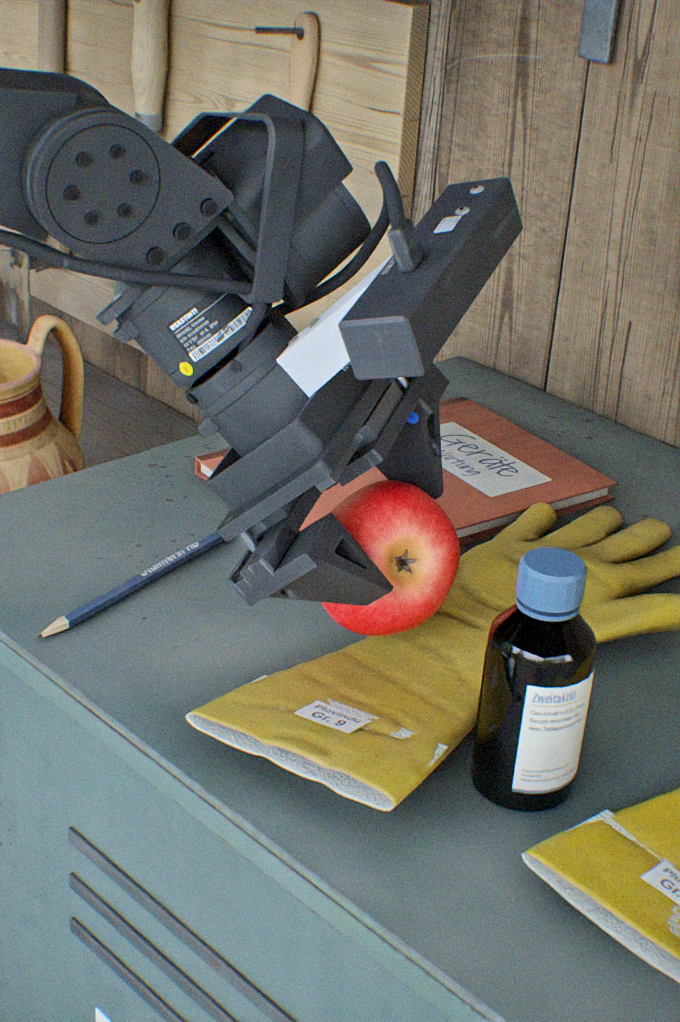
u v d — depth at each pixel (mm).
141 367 1472
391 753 656
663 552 863
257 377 670
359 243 691
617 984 577
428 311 585
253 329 667
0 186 603
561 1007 564
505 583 796
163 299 659
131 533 867
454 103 1095
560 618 631
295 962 656
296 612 803
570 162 1034
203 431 692
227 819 657
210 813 665
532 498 913
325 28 1138
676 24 944
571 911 611
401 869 628
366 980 620
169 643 768
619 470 985
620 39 977
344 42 1128
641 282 1018
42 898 825
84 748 743
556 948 592
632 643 797
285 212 651
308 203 661
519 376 1120
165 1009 750
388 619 707
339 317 643
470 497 909
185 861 701
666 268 1000
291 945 654
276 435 659
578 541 859
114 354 1501
